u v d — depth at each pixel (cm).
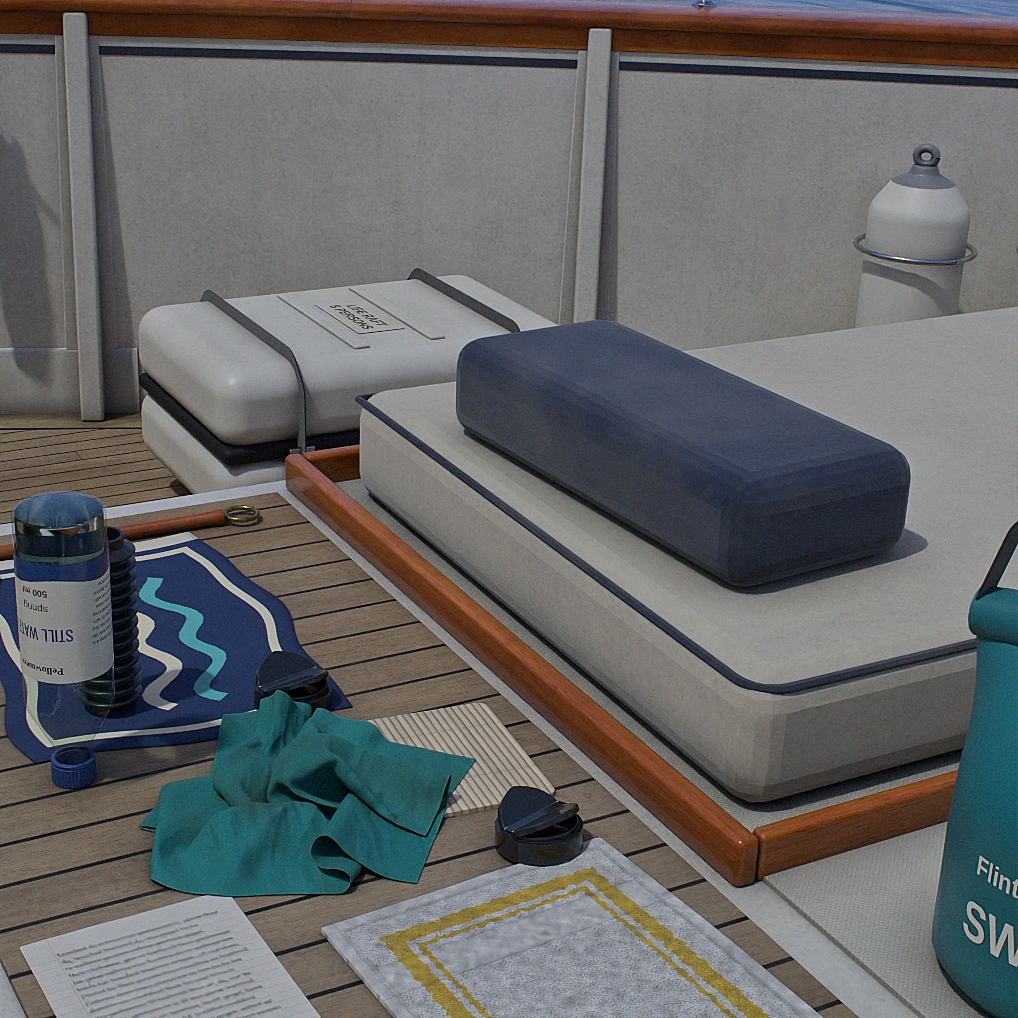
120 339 389.8
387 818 137.4
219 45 368.7
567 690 152.2
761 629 144.9
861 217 385.4
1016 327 226.5
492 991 119.9
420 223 385.7
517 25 370.5
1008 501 172.3
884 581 154.3
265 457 315.5
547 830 138.7
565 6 371.0
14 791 140.9
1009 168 380.0
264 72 371.5
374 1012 118.0
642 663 150.3
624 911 128.7
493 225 386.5
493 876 132.0
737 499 147.5
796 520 149.6
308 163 379.4
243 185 379.9
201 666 160.9
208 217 381.9
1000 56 371.2
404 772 140.6
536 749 149.9
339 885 130.8
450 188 383.1
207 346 321.5
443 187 383.0
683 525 153.2
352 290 356.7
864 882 133.9
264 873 131.3
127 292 386.1
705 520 150.5
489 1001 118.9
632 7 373.7
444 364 326.2
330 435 321.1
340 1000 119.0
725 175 382.9
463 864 134.1
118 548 147.1
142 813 138.7
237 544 185.8
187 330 329.7
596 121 375.8
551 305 393.5
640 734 152.9
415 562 174.9
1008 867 114.6
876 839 138.8
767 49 372.5
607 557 157.1
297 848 133.6
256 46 369.4
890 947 126.7
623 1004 119.2
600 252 388.9
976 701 120.2
